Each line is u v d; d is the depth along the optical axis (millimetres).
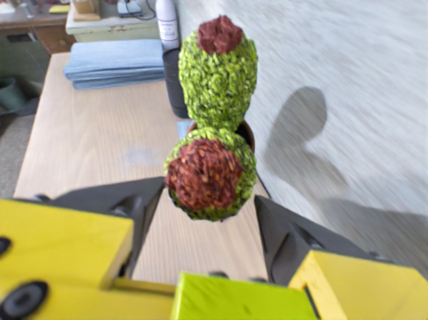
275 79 281
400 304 56
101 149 442
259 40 292
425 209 151
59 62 668
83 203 67
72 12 803
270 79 292
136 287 58
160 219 349
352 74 175
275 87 286
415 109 140
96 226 56
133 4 768
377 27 149
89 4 749
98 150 440
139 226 75
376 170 178
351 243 84
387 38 145
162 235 332
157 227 340
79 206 65
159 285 59
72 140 455
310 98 228
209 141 96
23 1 1132
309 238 83
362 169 190
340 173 216
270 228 99
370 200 191
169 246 322
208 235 335
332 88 198
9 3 1024
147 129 488
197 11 511
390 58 146
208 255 316
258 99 340
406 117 147
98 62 563
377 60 154
